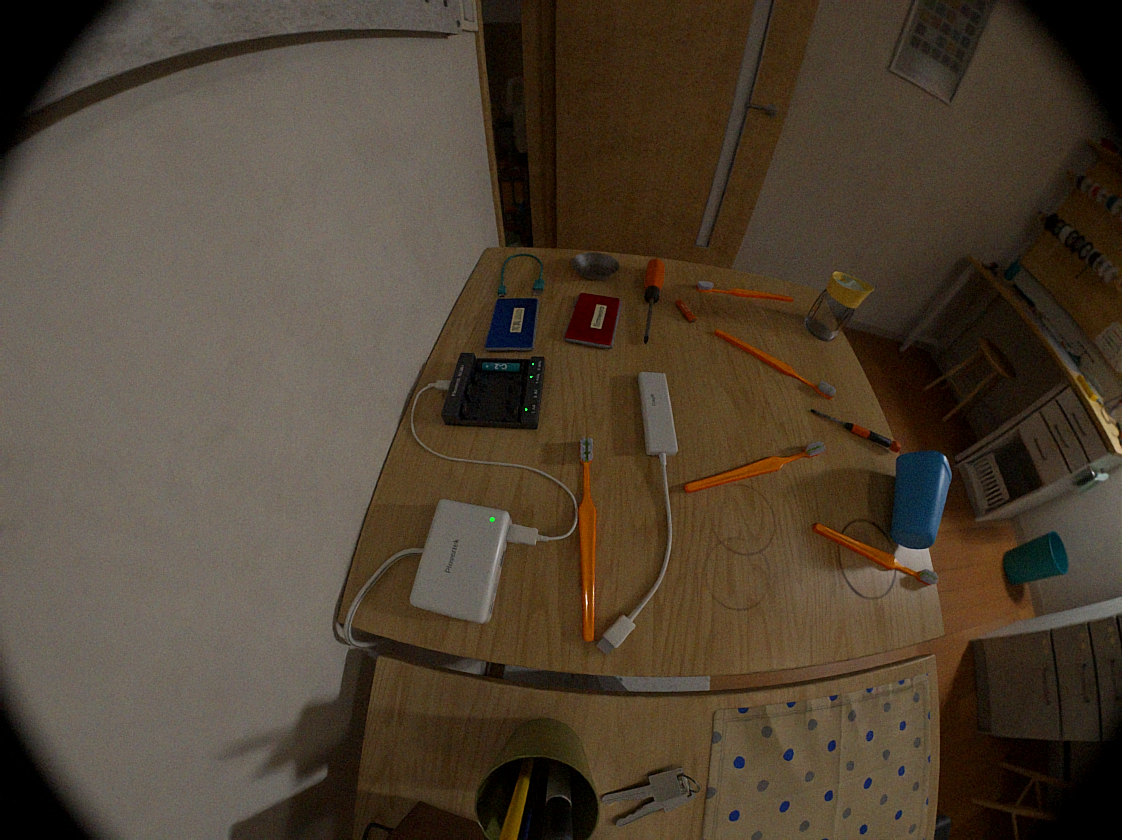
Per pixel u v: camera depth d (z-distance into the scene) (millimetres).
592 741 208
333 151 170
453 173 365
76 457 57
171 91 52
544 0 586
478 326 425
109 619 61
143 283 78
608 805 177
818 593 249
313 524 217
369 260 250
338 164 180
